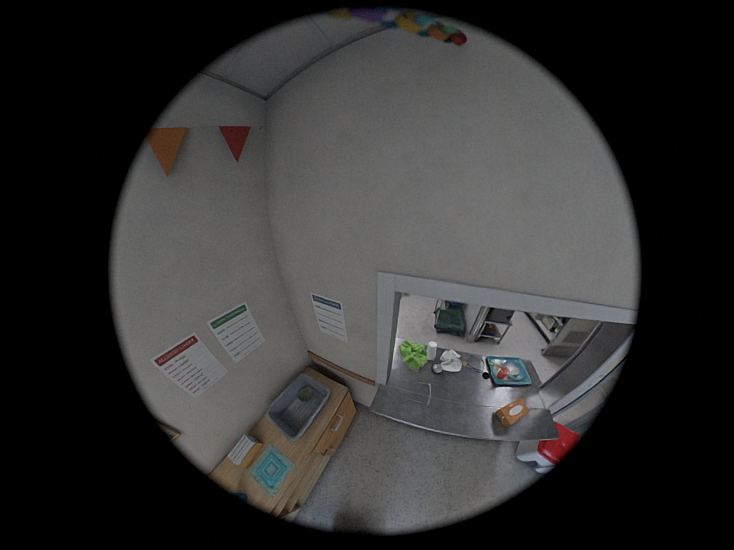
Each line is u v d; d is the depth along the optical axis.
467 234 0.332
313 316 0.765
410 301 3.236
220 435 0.289
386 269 0.468
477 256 0.340
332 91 0.281
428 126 0.259
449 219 0.338
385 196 0.379
